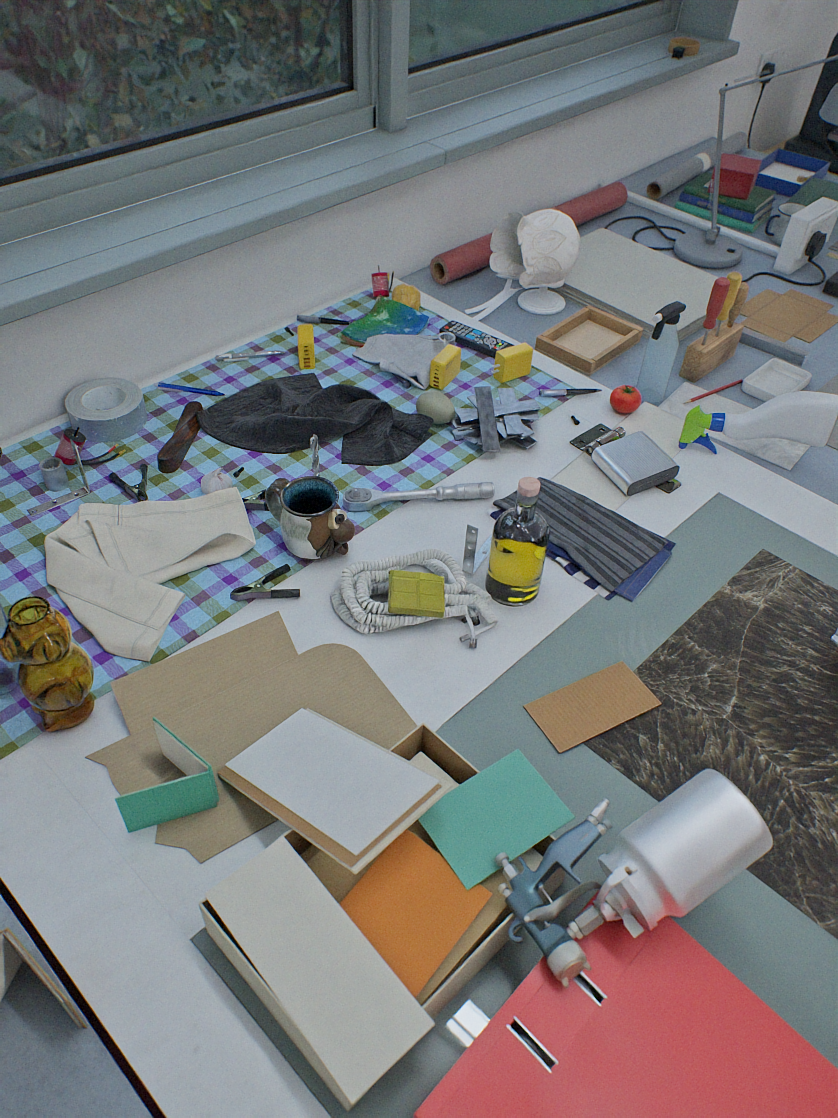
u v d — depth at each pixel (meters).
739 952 0.968
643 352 1.885
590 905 0.888
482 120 2.010
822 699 1.214
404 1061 0.880
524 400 1.612
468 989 0.929
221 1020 0.899
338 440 1.583
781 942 0.977
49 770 1.094
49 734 1.131
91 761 1.105
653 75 2.286
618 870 0.859
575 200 2.266
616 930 0.908
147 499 1.429
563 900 0.896
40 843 1.027
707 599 1.342
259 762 1.082
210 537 1.343
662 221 2.351
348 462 1.531
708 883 0.854
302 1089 0.859
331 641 1.255
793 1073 0.842
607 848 1.047
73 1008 0.851
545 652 1.256
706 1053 0.844
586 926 0.872
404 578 1.258
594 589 1.344
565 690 1.205
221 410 1.626
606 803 0.950
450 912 0.921
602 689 1.208
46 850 1.021
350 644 1.253
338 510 1.318
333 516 1.307
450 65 2.029
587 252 2.129
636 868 0.855
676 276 2.057
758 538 1.443
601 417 1.668
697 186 2.361
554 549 1.389
